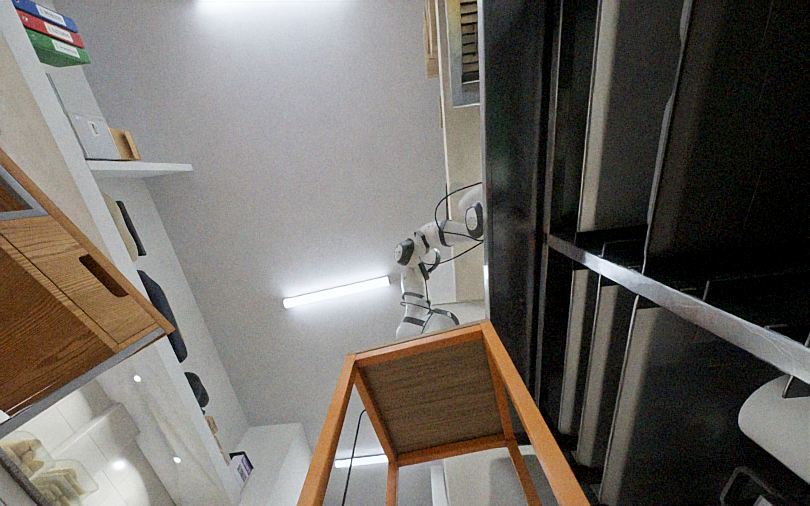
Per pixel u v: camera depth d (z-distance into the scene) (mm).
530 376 871
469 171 1746
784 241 382
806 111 327
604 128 490
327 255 3030
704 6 304
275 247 2998
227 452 3450
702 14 307
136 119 2572
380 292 3184
